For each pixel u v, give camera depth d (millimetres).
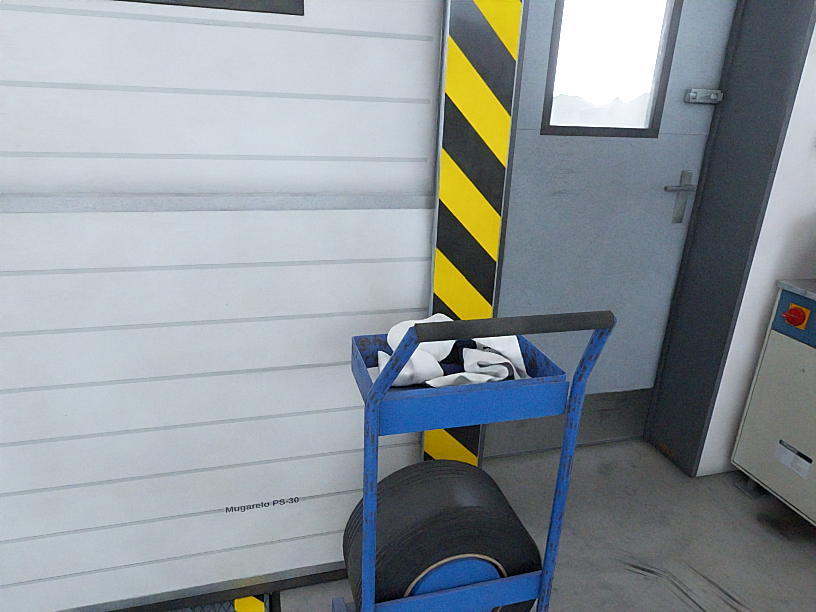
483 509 1007
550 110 1698
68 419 1195
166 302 1165
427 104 1228
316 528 1472
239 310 1213
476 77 1134
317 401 1342
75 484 1250
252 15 1080
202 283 1172
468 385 858
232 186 1178
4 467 1194
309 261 1216
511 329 703
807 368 1707
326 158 1208
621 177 1847
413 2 1148
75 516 1277
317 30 1118
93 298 1124
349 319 1290
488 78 1142
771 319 1819
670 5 1724
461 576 999
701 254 1951
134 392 1213
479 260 1280
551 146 1742
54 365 1149
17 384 1142
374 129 1216
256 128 1151
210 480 1338
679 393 2092
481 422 883
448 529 964
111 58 1042
